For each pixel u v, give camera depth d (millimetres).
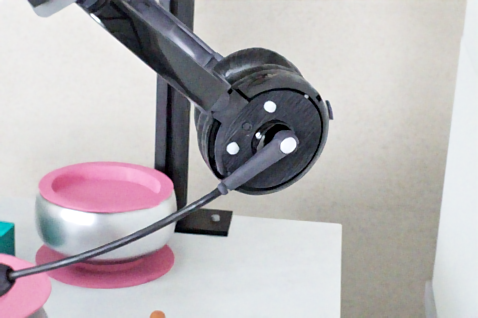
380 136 1726
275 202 1776
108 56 1719
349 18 1669
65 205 974
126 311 952
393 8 1659
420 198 1754
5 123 1769
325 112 519
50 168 1788
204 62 610
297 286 1013
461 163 1100
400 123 1716
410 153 1731
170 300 975
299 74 520
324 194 1765
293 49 1692
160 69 475
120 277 1005
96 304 961
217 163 506
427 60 1680
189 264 1044
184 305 968
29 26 1714
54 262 528
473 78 1061
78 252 980
